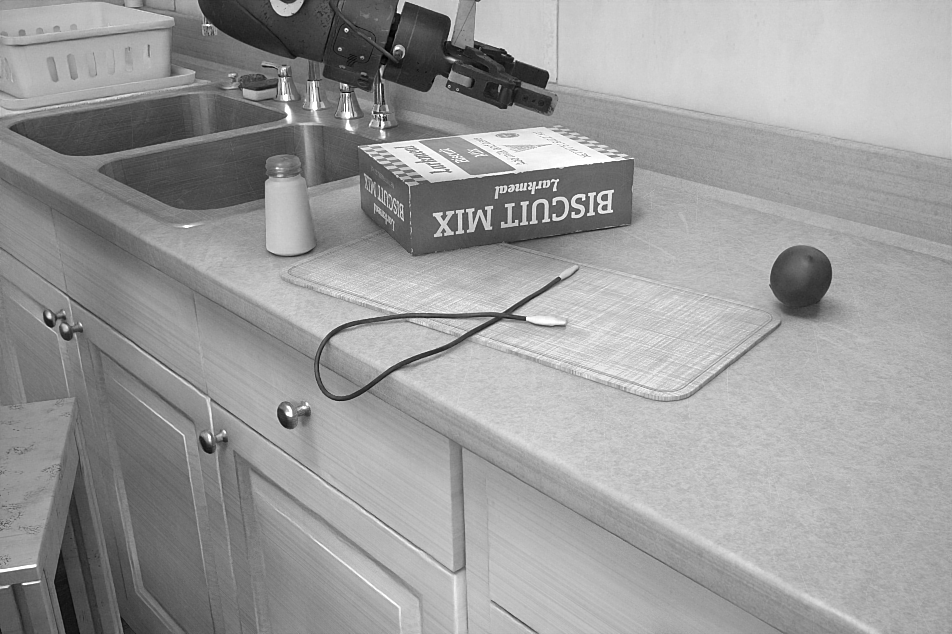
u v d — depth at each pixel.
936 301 1.029
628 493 0.732
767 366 0.907
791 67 1.247
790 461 0.766
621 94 1.461
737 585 0.666
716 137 1.332
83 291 1.563
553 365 0.912
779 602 0.643
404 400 0.911
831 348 0.937
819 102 1.233
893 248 1.167
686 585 0.737
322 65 1.973
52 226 1.588
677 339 0.951
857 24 1.170
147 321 1.396
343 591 1.170
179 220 1.310
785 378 0.886
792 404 0.844
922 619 0.606
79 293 1.580
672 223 1.263
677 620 0.755
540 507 0.843
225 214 1.323
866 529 0.687
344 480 1.091
